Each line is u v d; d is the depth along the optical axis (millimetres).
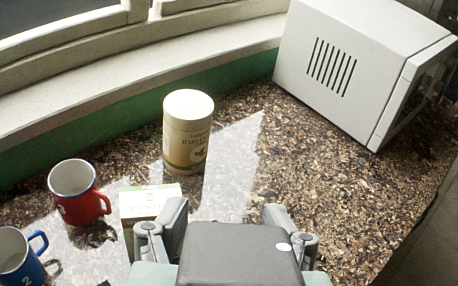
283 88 986
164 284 105
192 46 818
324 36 793
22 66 589
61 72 674
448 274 1511
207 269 81
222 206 655
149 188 496
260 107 901
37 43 599
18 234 455
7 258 475
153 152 729
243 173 725
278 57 927
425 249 1623
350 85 795
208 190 678
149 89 722
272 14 1060
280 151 791
